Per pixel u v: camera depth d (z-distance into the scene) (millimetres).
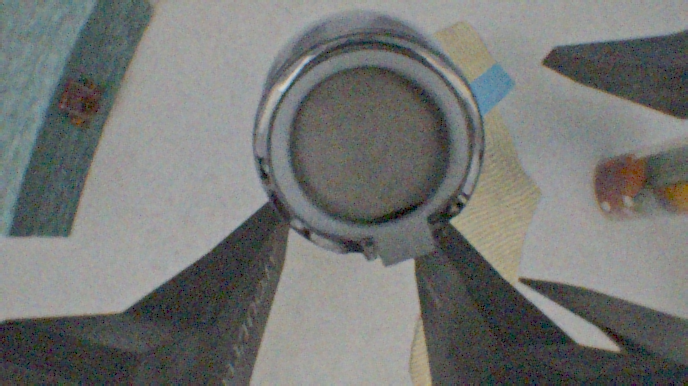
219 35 346
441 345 88
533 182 324
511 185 319
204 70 342
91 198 327
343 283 332
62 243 321
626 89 105
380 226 80
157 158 333
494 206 329
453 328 82
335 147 81
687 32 84
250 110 341
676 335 76
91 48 272
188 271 74
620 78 98
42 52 246
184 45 343
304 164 82
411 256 81
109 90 319
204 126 338
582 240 347
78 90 265
